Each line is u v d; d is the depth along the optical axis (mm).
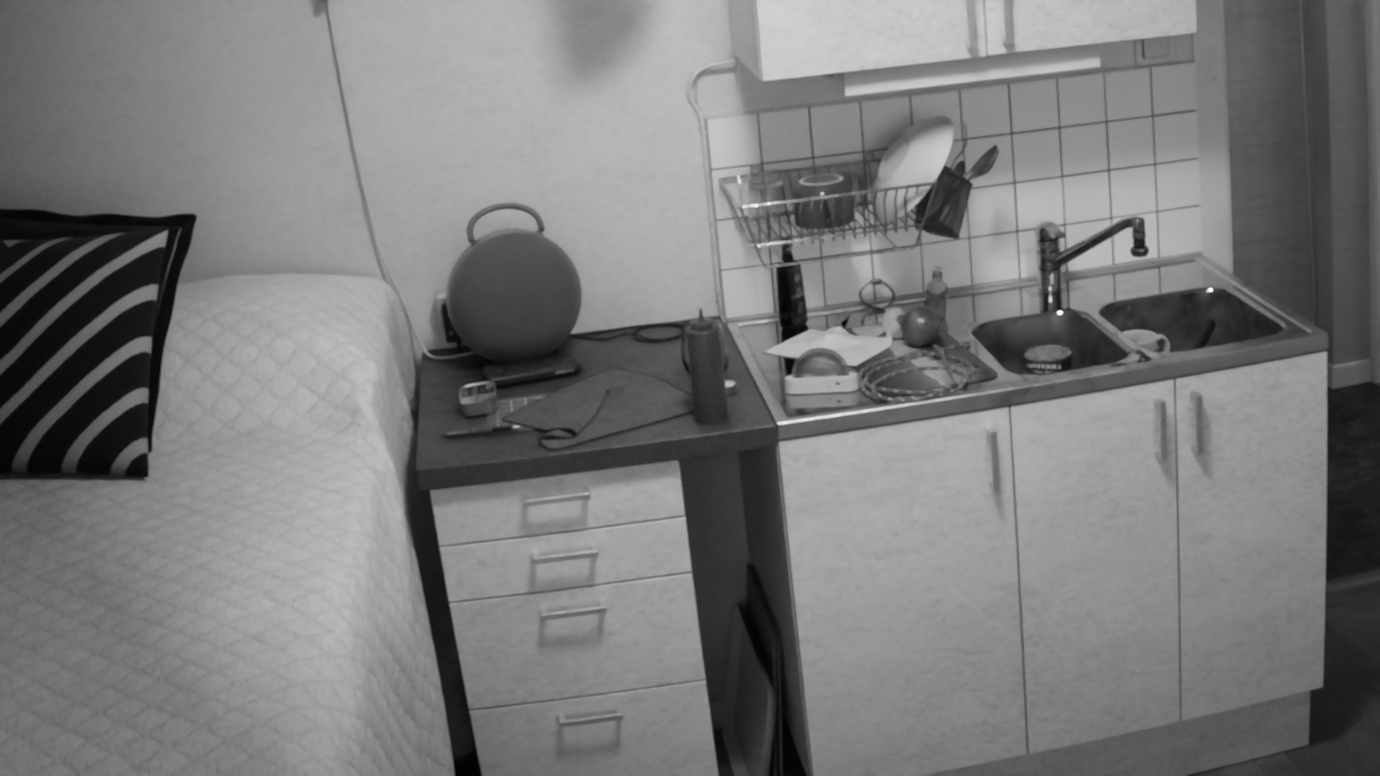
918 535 2995
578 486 2818
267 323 2850
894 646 3014
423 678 2657
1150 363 3051
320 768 1647
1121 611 3104
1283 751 3308
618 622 2864
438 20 3286
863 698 3016
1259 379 3100
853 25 3100
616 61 3371
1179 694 3159
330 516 2336
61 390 2480
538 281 3180
